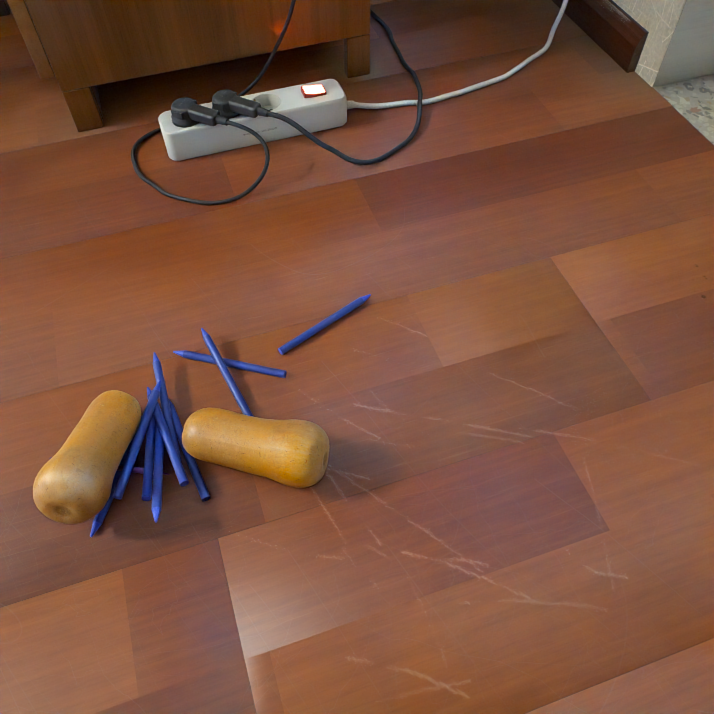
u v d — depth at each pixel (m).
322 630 0.516
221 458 0.568
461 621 0.519
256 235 0.773
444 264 0.743
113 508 0.577
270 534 0.562
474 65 0.977
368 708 0.484
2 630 0.518
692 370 0.655
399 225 0.780
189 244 0.765
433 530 0.562
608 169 0.836
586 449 0.606
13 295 0.722
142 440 0.595
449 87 0.945
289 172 0.839
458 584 0.536
